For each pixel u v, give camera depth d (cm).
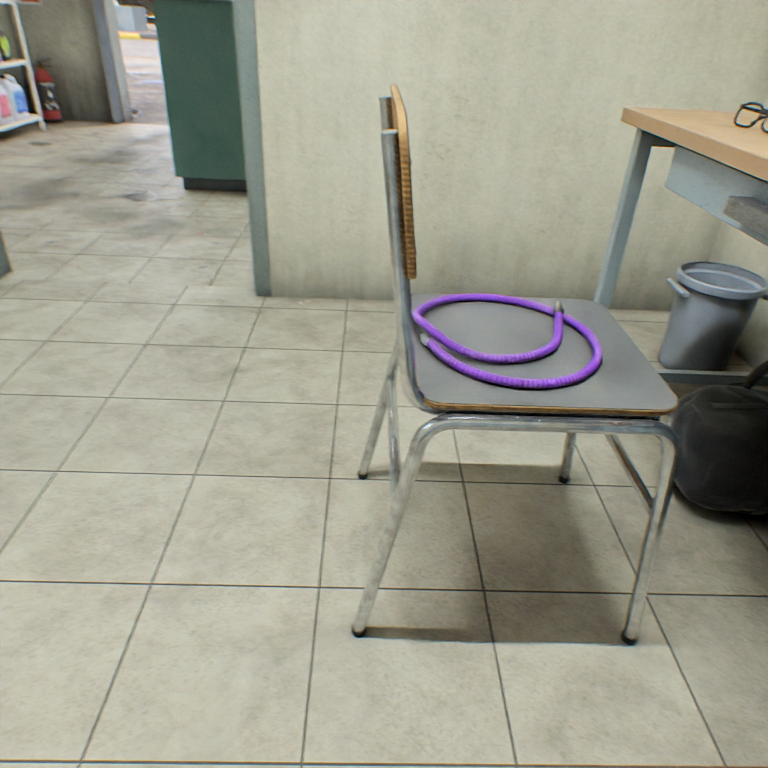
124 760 81.5
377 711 88.9
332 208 200.7
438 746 85.0
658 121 107.0
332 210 201.1
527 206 201.3
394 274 69.9
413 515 124.4
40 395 155.9
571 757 84.5
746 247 191.7
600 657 98.2
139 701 88.5
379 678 93.3
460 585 109.5
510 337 95.4
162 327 192.2
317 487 130.4
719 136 91.5
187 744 83.6
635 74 180.7
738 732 88.7
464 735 86.5
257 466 135.5
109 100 511.3
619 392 82.4
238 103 315.4
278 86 181.1
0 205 297.3
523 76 180.6
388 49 176.3
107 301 207.1
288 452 140.4
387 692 91.4
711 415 121.7
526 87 182.2
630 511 128.5
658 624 104.2
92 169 370.7
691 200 98.3
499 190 198.3
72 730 84.5
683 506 130.7
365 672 94.1
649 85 182.4
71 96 509.3
